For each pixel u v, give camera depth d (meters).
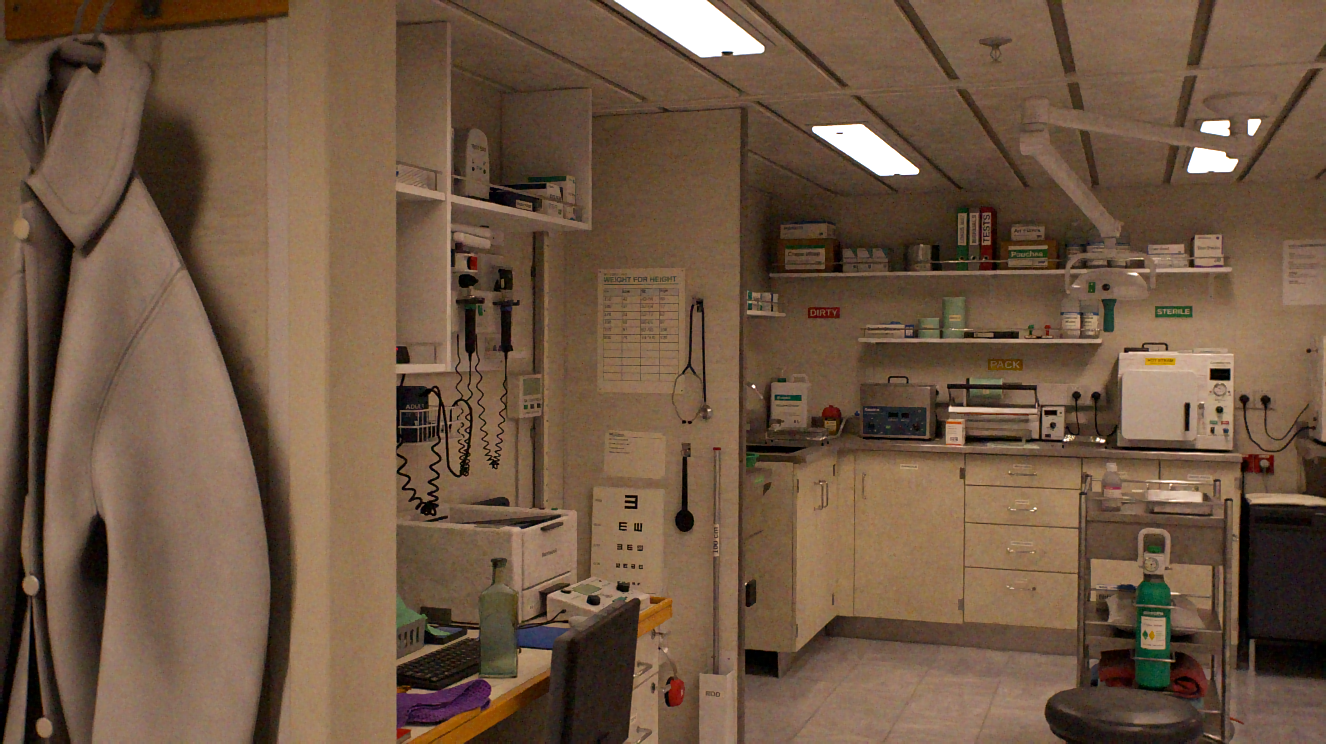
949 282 6.451
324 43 1.217
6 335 1.137
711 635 4.154
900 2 2.872
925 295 6.492
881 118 4.381
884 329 6.347
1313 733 4.654
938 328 6.262
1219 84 3.683
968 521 5.874
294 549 1.241
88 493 1.156
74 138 1.153
